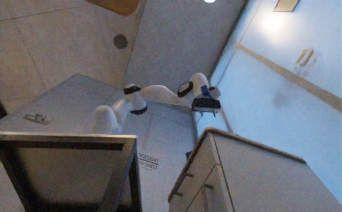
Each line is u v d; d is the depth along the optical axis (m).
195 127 2.556
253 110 1.377
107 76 3.374
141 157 1.784
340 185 0.679
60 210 0.785
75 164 0.701
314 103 0.901
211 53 2.608
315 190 0.633
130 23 2.982
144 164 1.724
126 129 2.055
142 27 2.490
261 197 0.510
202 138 0.738
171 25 2.469
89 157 0.684
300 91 1.010
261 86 1.384
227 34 2.495
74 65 3.305
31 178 0.740
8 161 0.663
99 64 3.283
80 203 0.795
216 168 0.556
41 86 3.497
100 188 0.752
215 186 0.527
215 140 0.678
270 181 0.586
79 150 0.672
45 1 2.884
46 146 0.629
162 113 2.649
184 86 1.049
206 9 2.376
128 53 3.186
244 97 1.569
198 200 0.602
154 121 2.397
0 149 0.641
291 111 1.023
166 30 2.497
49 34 3.092
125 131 2.020
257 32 1.758
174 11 2.396
